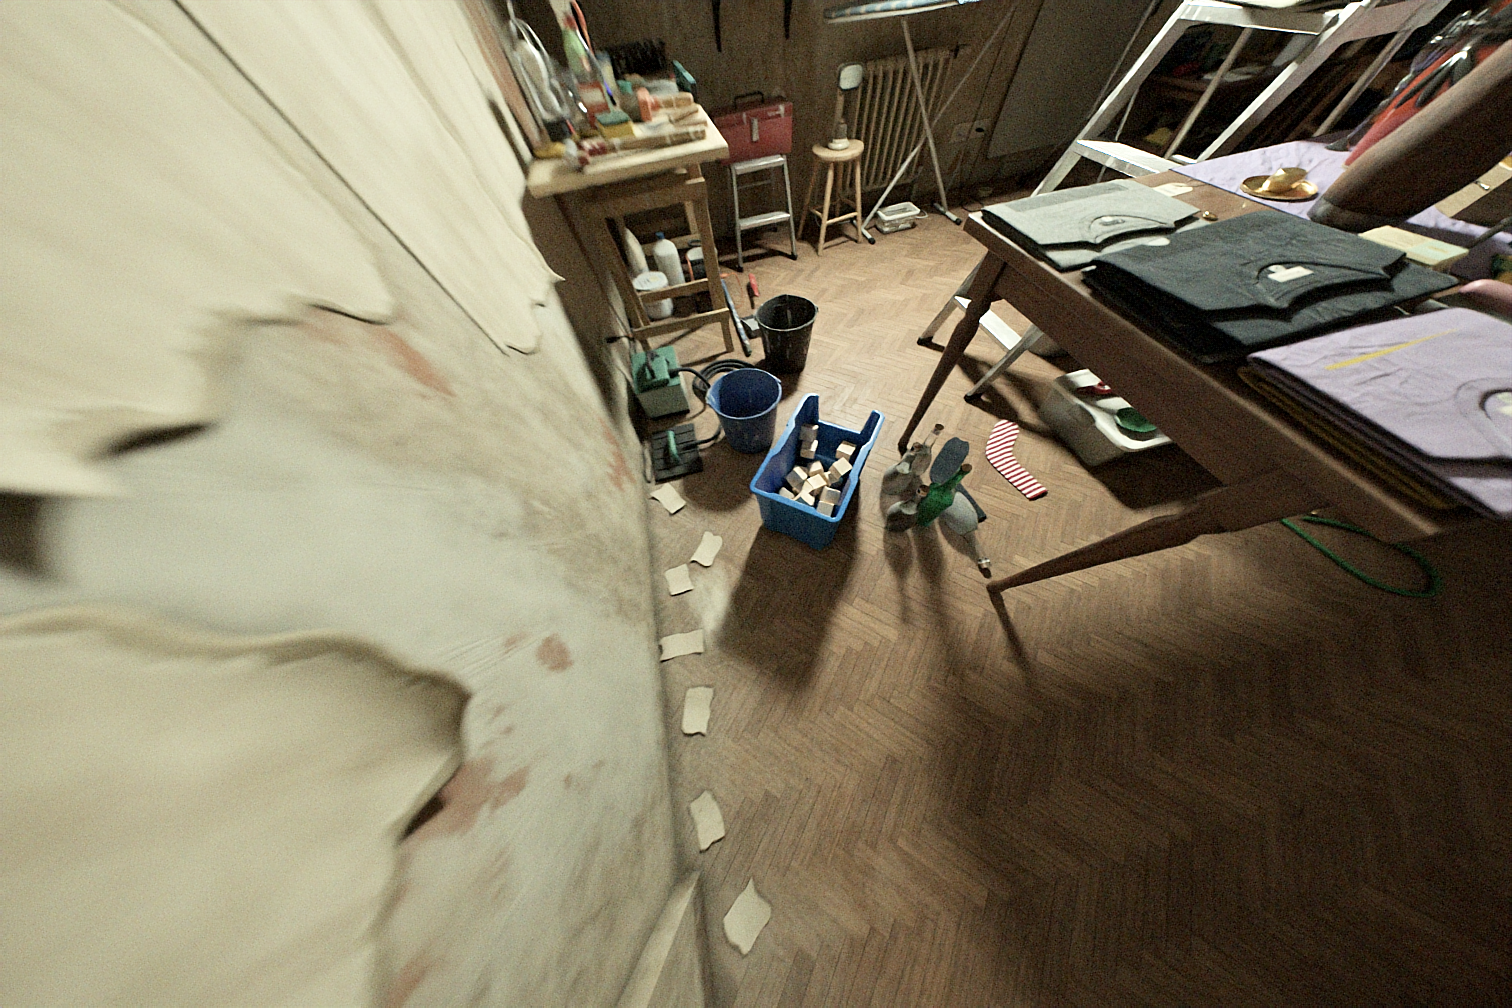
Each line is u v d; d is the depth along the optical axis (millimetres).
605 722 626
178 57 277
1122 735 803
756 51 1632
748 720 886
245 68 324
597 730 596
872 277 1894
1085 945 651
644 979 503
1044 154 2319
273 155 327
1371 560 944
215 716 210
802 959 674
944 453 1243
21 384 178
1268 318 393
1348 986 602
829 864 738
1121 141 2198
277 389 285
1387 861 670
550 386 766
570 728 528
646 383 1289
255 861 211
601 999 447
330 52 423
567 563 643
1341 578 928
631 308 1424
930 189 2341
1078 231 561
